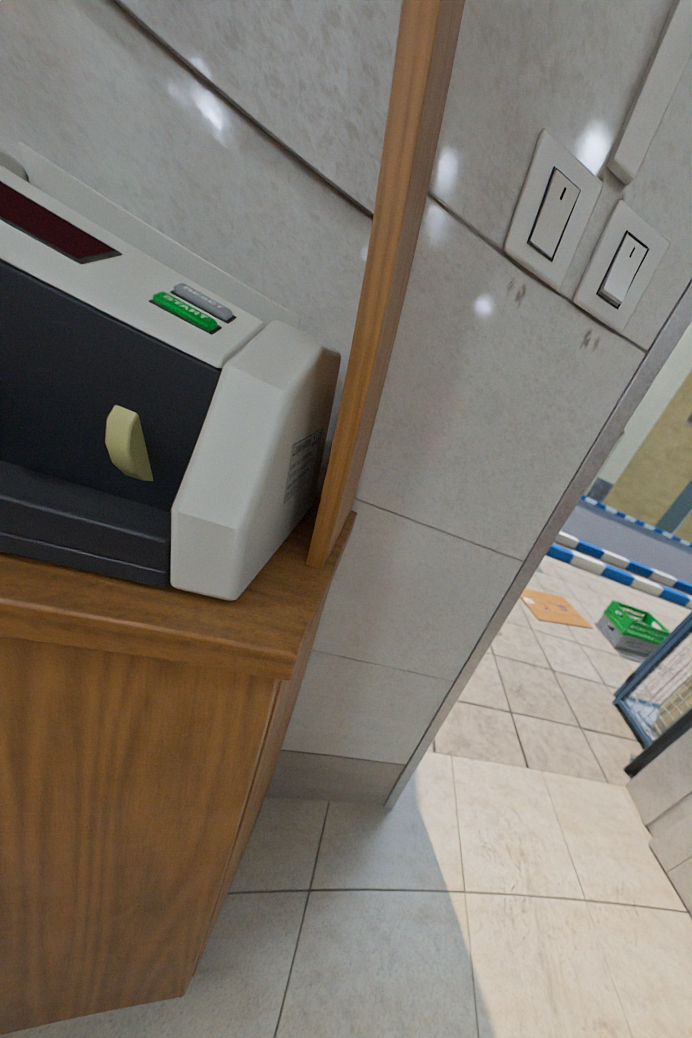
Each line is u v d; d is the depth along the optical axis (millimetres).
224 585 263
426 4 212
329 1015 727
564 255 421
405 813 1059
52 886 407
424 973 819
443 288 431
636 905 1147
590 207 406
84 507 277
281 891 828
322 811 977
